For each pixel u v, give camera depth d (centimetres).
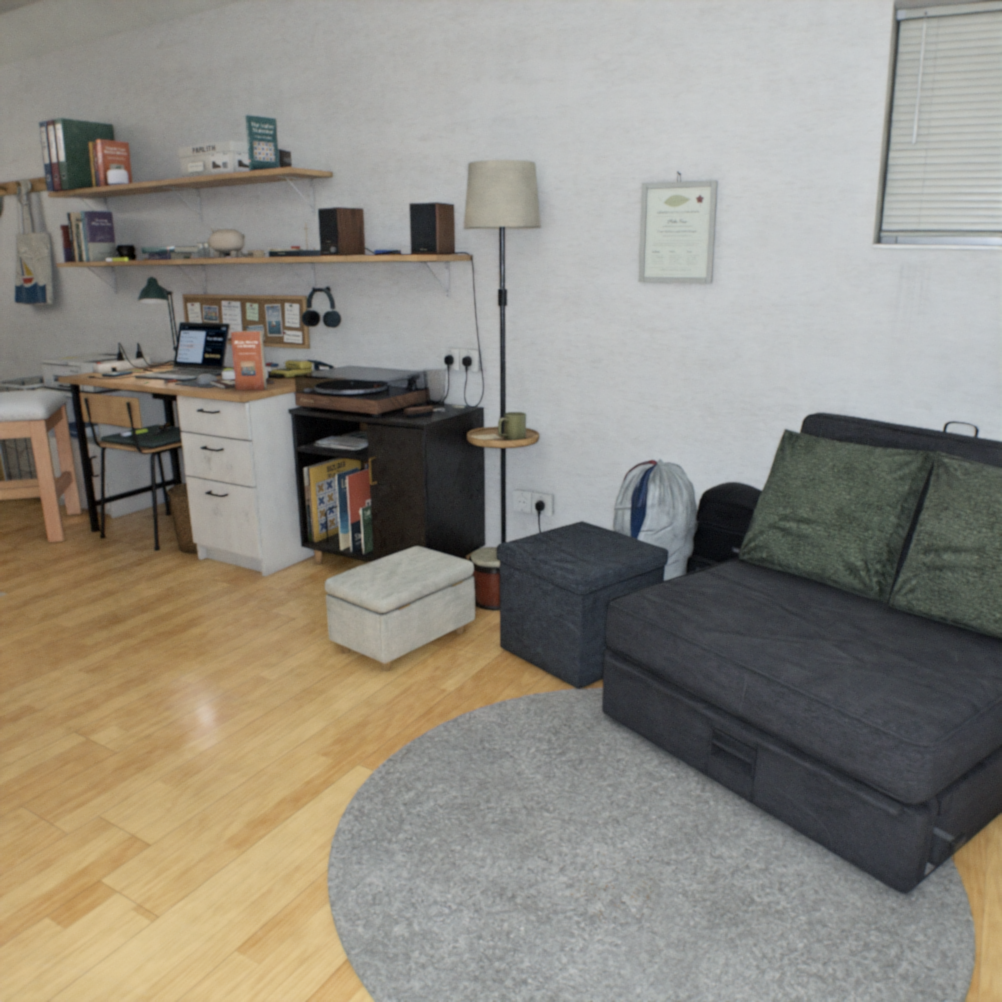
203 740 219.7
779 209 255.7
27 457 437.5
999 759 173.0
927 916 156.2
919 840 156.2
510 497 333.9
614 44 268.3
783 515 228.9
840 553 215.3
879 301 247.8
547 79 282.9
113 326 435.8
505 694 243.3
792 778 177.5
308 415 321.8
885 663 180.1
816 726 167.6
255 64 345.1
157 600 310.7
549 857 174.9
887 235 250.5
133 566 345.3
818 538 220.1
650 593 219.9
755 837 179.8
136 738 220.3
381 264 337.6
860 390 257.0
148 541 376.1
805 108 244.5
